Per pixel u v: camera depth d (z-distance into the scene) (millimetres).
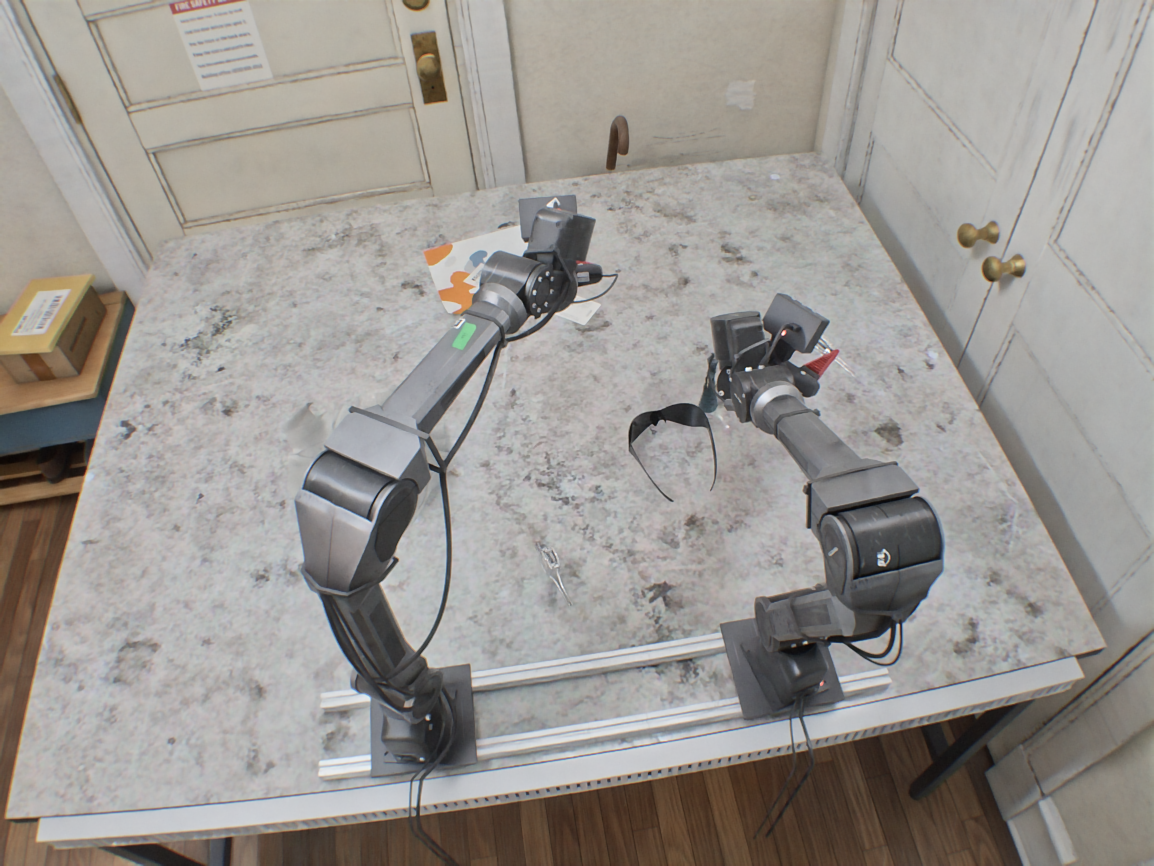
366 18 1692
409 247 1573
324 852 1604
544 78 1862
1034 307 1303
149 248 2017
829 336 1369
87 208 1865
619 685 1000
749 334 881
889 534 602
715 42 1859
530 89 1878
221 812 914
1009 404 1437
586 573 1103
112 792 925
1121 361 1109
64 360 1823
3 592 2022
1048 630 1011
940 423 1239
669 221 1587
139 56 1647
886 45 1631
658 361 1348
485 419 1285
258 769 945
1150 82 953
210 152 1862
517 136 1948
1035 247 1270
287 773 941
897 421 1246
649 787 1671
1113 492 1178
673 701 984
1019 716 1521
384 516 645
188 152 1849
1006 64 1255
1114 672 1182
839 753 1694
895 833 1579
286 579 1114
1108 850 1251
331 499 652
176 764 949
